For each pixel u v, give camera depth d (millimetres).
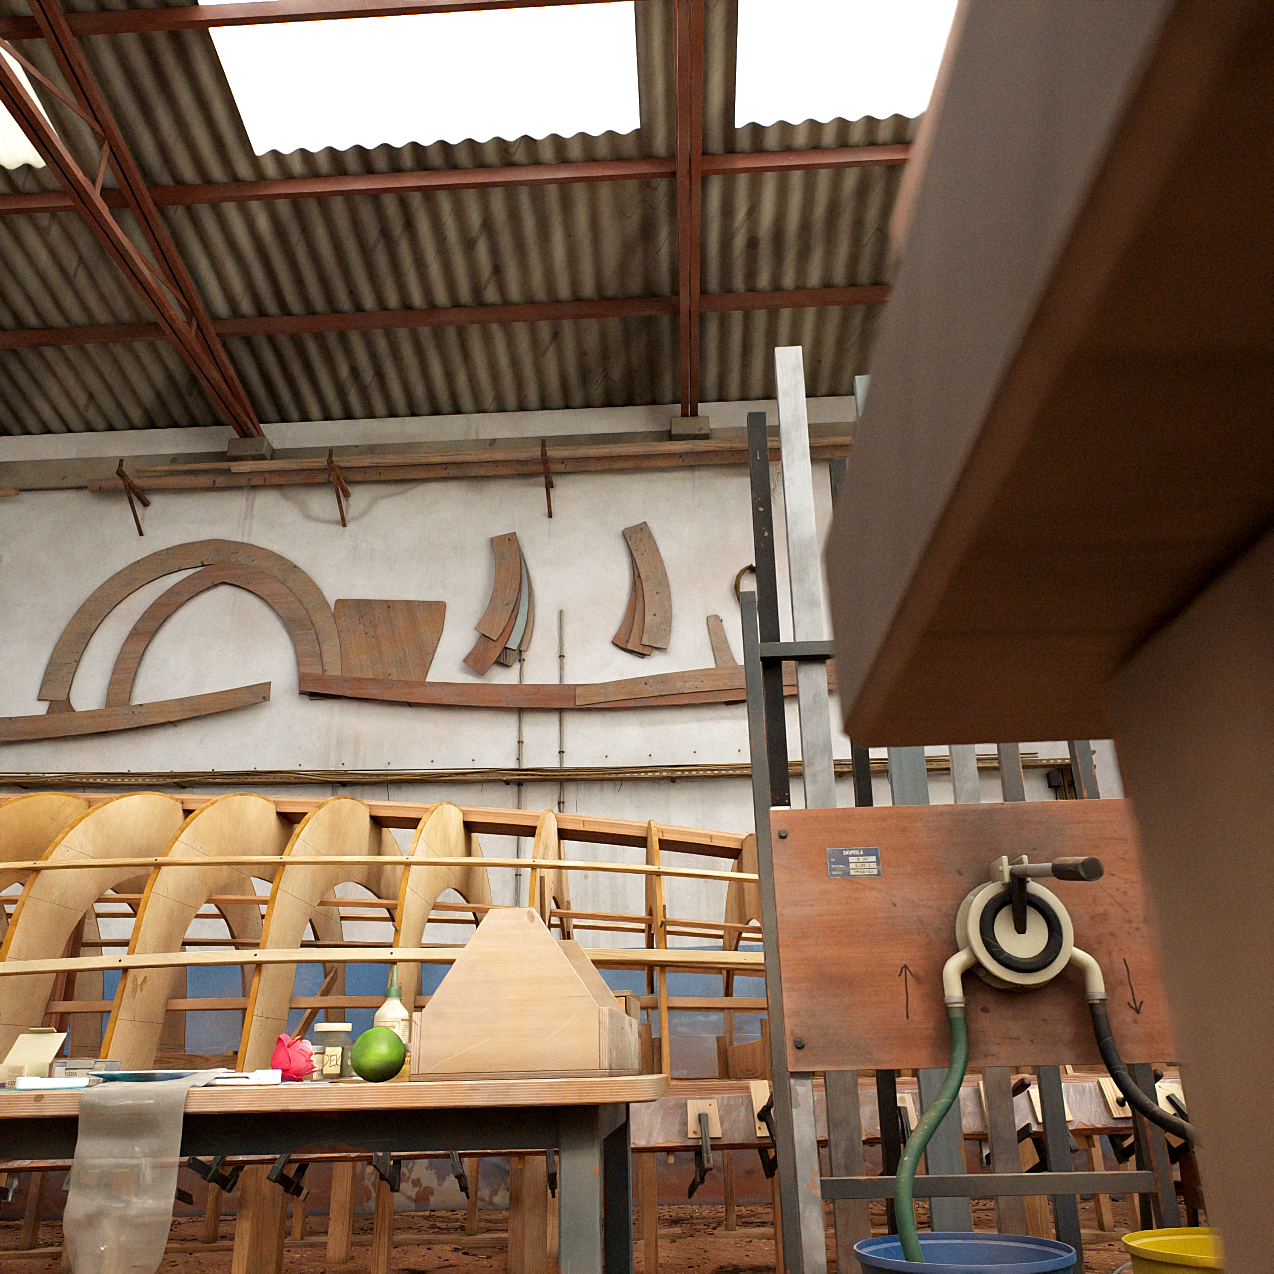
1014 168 86
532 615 7851
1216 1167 120
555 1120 1343
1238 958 114
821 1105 3069
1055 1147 2478
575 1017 1383
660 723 7520
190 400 8425
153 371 8167
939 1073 2541
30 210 6858
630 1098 1304
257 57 6197
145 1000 3442
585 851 7208
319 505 8324
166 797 4612
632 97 6454
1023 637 140
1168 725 128
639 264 7442
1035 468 100
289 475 8222
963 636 139
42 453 8636
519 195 6955
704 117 6541
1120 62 66
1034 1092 3155
